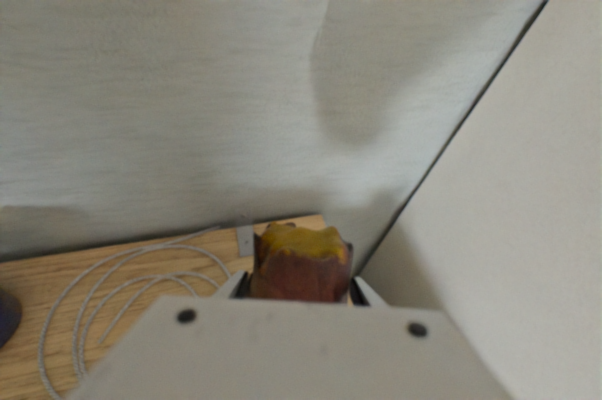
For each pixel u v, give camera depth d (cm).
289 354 7.7
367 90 30.9
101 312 33.7
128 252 38.2
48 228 35.6
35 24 19.6
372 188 46.7
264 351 7.7
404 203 53.5
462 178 37.9
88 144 27.8
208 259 39.1
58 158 28.2
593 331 25.9
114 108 25.6
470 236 37.9
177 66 24.1
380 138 37.5
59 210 33.7
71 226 36.3
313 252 16.2
